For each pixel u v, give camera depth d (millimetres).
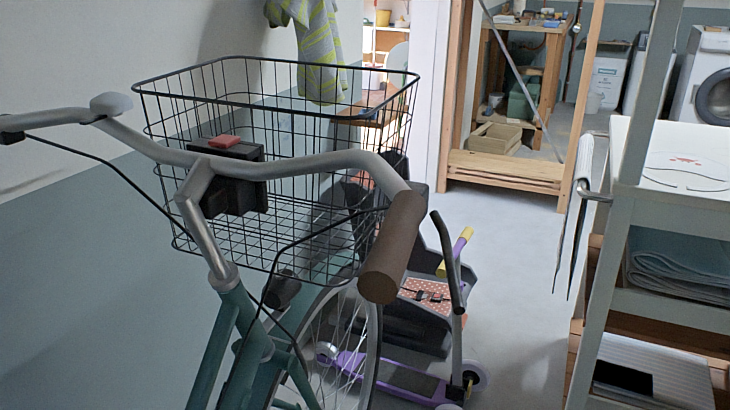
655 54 1102
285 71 1533
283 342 901
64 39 874
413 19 2959
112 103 673
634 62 4790
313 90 1290
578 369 1437
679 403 1520
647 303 1302
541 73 4581
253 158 666
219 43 1240
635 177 1204
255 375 873
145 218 1114
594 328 1376
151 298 1173
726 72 3954
